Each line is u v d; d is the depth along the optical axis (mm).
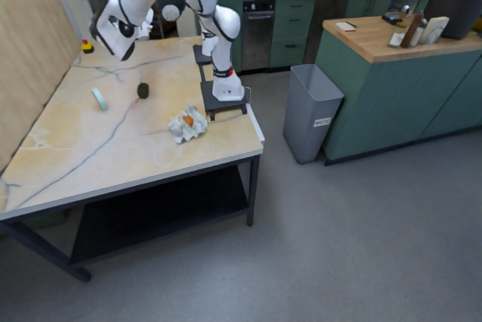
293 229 1503
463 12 1343
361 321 1165
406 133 1884
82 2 2413
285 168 1873
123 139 1012
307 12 2573
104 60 1554
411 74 1414
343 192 1722
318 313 1184
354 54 1381
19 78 1020
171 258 1354
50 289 1225
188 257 1361
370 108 1518
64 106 1172
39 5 1257
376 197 1699
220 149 985
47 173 869
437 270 1349
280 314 1176
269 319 1160
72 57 1531
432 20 1284
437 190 1760
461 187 1787
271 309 1190
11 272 1277
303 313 1182
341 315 1181
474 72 1598
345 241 1456
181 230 1239
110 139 1010
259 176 1806
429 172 1887
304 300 1223
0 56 934
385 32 1502
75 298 1200
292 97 1797
